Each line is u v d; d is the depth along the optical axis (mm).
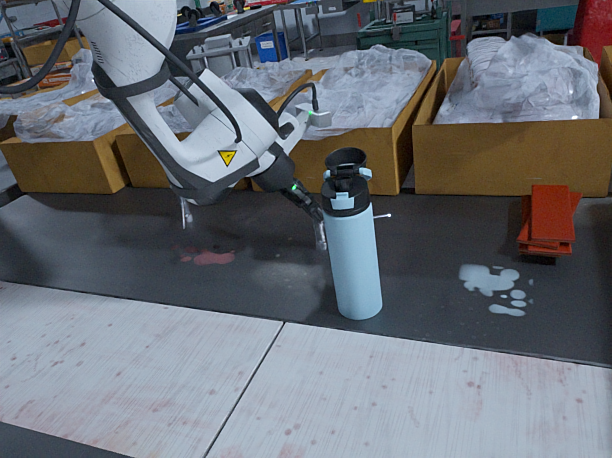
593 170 958
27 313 960
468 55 1234
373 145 1087
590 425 567
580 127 926
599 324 697
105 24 509
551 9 5542
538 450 552
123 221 1255
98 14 499
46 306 971
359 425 618
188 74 525
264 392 690
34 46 5083
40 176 1496
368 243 727
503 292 788
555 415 586
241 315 851
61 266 1102
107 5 467
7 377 806
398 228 1008
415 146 1060
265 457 600
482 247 904
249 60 3879
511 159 1003
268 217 1144
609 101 991
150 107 592
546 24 5634
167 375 750
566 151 958
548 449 551
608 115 992
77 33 4674
